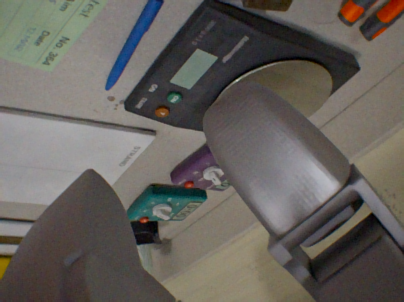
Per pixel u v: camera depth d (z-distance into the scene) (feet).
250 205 0.347
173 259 3.071
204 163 2.155
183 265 2.982
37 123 1.679
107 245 0.208
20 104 1.614
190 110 1.748
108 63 1.557
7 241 2.437
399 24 1.724
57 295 0.173
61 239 0.203
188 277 3.023
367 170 2.116
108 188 0.260
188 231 2.986
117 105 1.762
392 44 1.829
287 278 2.396
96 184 0.250
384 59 1.910
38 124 1.685
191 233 2.960
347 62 1.731
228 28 1.448
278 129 0.332
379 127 2.026
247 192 0.342
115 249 0.212
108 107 1.761
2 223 2.287
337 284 0.317
